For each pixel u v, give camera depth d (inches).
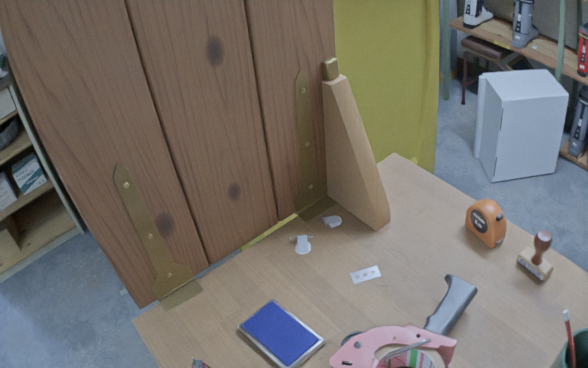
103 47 17.54
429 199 31.41
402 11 53.82
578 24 77.07
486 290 24.99
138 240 24.44
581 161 81.61
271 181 28.94
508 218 77.00
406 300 25.58
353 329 24.71
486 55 91.86
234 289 28.07
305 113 27.40
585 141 80.59
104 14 16.74
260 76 23.82
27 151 90.87
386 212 29.64
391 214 30.92
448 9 93.28
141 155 21.73
